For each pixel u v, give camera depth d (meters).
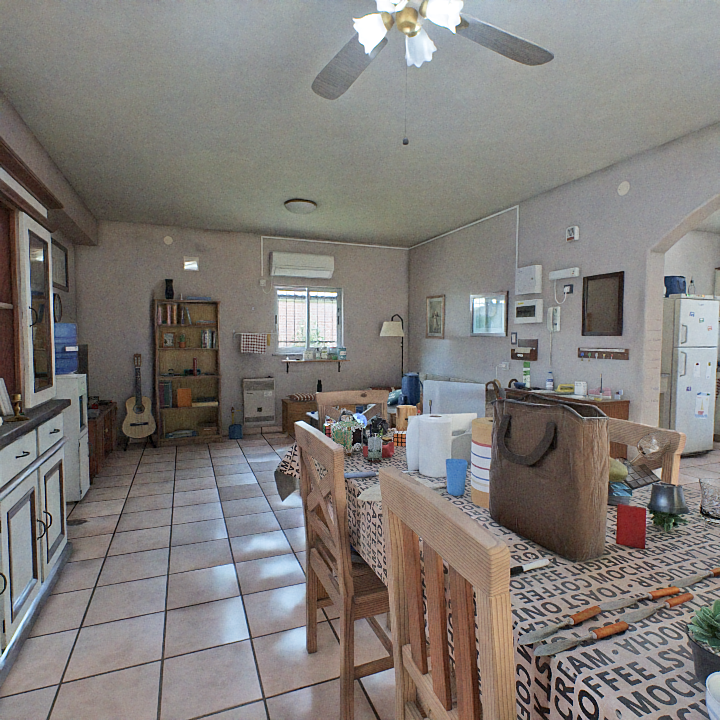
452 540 0.716
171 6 1.800
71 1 1.775
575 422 0.953
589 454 0.943
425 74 2.259
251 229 5.510
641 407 3.234
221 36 1.978
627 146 3.098
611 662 0.661
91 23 1.899
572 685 0.635
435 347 5.869
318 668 1.706
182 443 5.232
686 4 1.781
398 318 6.517
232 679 1.649
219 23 1.896
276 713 1.501
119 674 1.672
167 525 3.000
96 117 2.712
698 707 0.581
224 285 5.614
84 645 1.829
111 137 2.983
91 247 5.070
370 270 6.319
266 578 2.342
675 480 1.589
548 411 1.013
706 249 5.583
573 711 0.632
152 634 1.898
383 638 1.579
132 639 1.866
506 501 1.120
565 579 0.889
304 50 2.073
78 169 3.554
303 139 3.004
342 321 6.240
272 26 1.914
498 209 4.623
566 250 3.839
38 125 2.816
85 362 4.542
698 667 0.622
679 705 0.584
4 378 2.050
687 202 2.914
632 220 3.272
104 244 5.115
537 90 2.402
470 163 3.408
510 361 4.523
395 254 6.447
